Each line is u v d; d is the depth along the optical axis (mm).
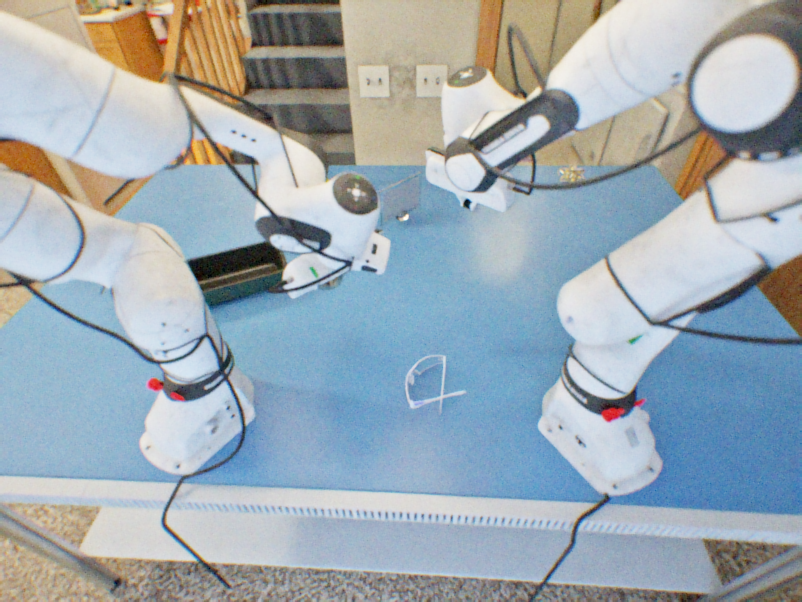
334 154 2517
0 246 483
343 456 790
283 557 1271
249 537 1313
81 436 835
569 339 983
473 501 728
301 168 621
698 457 773
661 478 747
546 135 541
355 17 1493
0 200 471
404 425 833
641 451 718
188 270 654
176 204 1474
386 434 820
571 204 1410
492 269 1175
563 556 728
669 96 2282
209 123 539
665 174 2400
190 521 1352
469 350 967
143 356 637
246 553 1281
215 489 755
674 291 506
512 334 999
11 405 892
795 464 760
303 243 598
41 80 387
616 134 2811
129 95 437
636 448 717
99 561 1481
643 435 726
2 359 984
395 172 1608
